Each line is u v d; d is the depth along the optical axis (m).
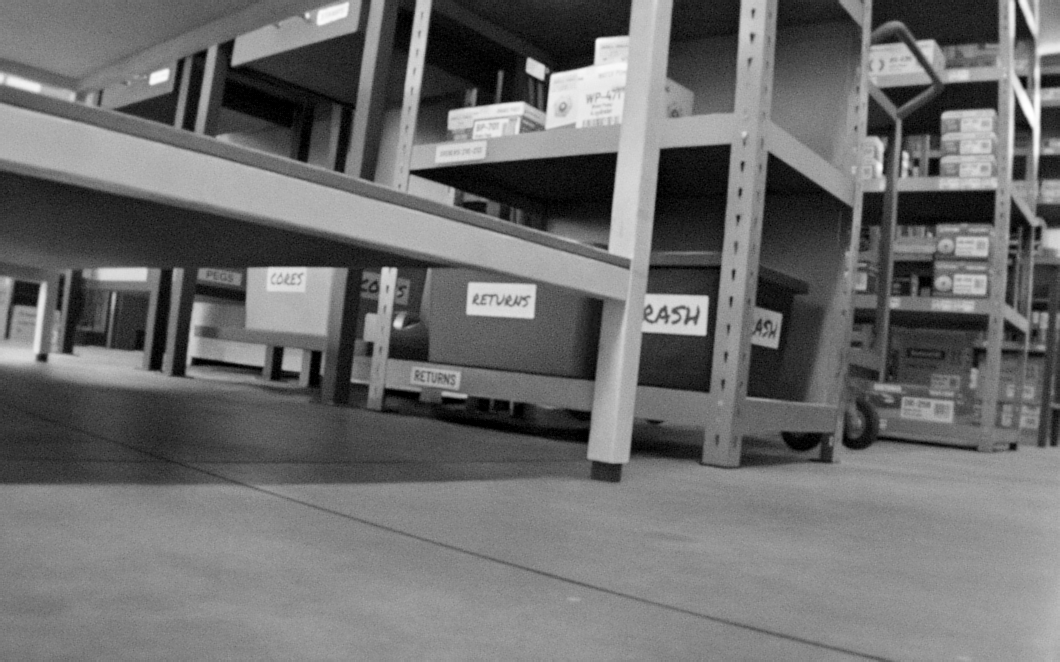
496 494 0.735
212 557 0.403
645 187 0.928
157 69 2.331
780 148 1.302
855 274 1.578
